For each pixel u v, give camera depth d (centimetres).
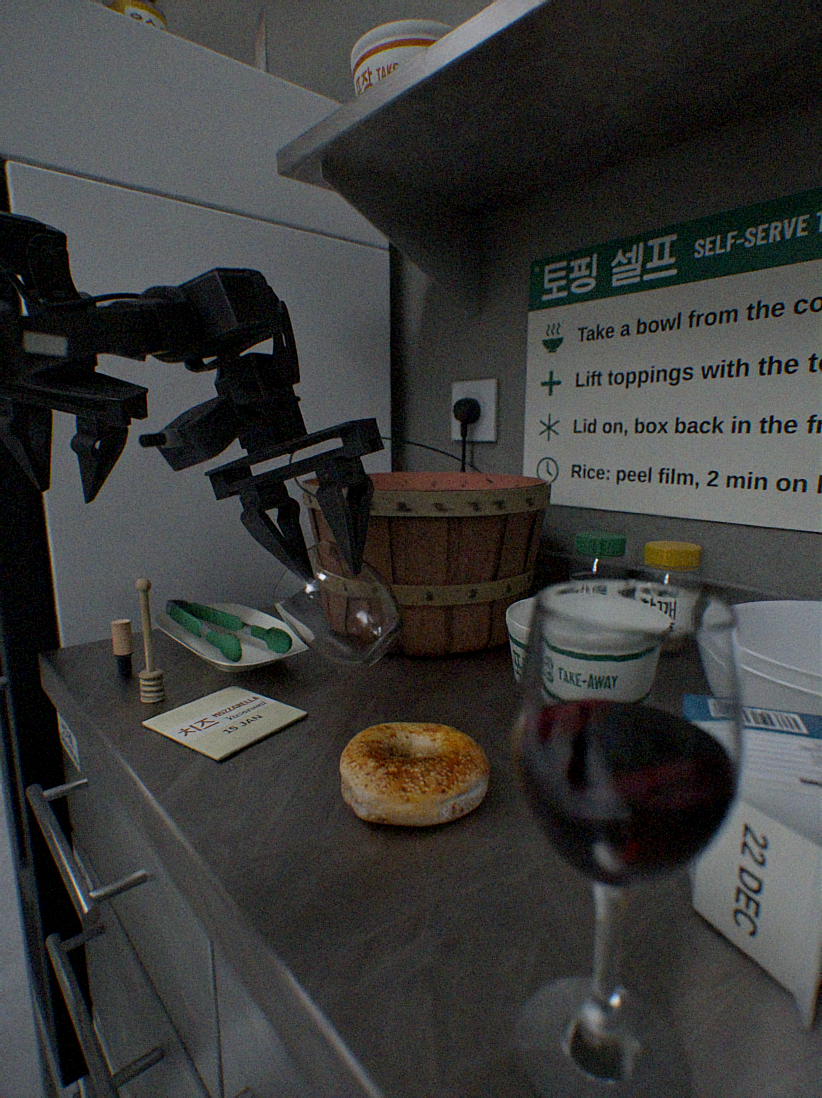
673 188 66.5
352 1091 23.2
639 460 72.9
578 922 29.8
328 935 29.0
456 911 30.5
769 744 31.5
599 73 52.5
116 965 60.1
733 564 66.6
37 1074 27.3
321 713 52.0
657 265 68.5
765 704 40.5
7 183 63.5
